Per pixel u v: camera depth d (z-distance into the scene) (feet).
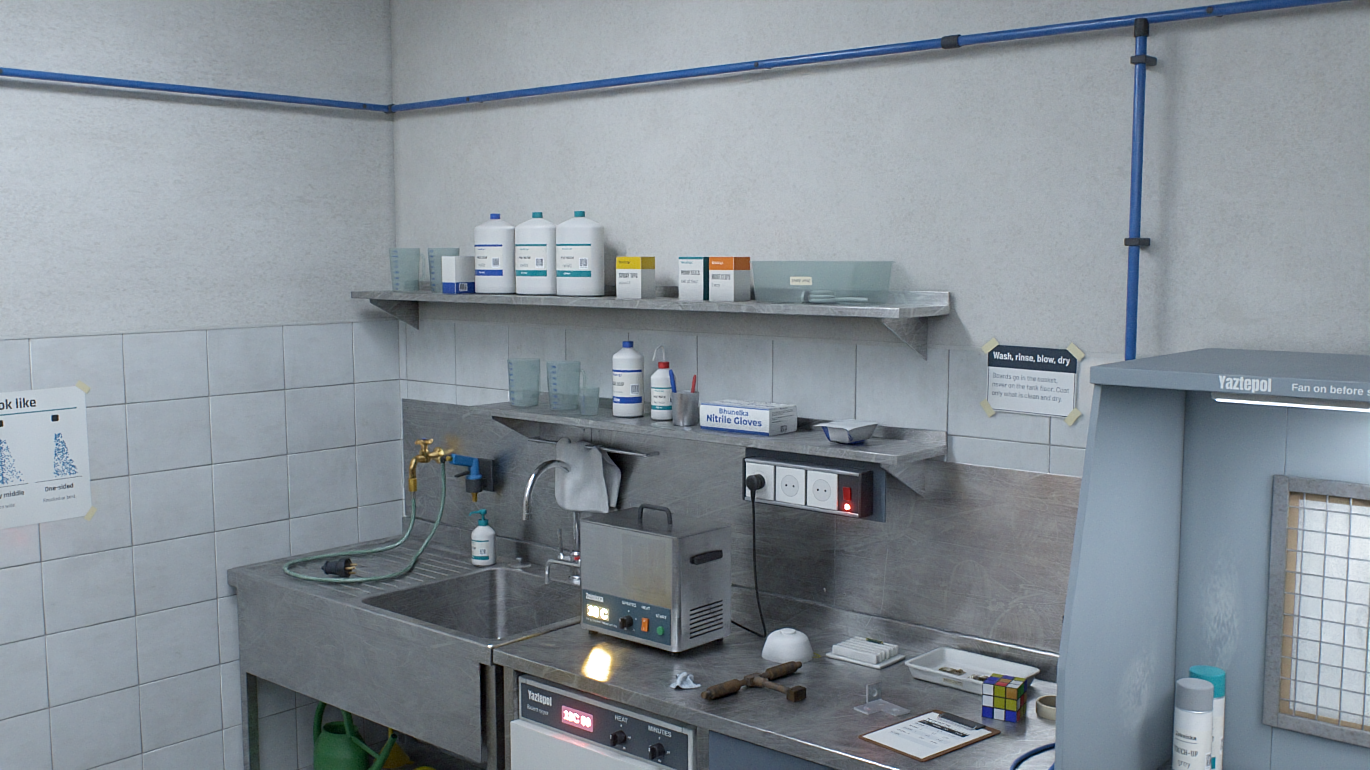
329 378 13.767
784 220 10.833
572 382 12.645
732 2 11.002
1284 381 6.610
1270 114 8.281
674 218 11.620
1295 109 8.182
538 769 10.123
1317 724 7.858
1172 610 8.346
